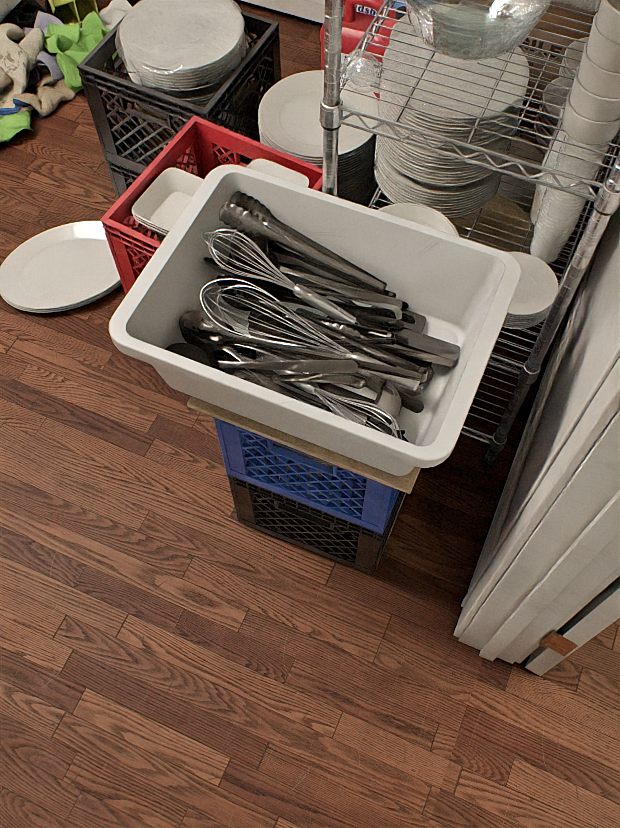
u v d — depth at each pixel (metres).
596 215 1.134
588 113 1.081
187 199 1.646
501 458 1.902
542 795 1.560
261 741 1.608
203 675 1.669
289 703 1.642
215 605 1.739
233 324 1.406
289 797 1.560
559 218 1.489
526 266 1.547
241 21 1.759
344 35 2.301
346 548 1.798
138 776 1.579
